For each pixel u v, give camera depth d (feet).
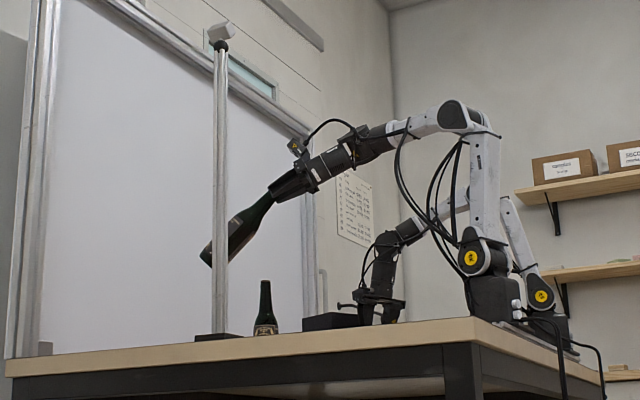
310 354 4.125
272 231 8.278
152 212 6.532
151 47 6.857
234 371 4.295
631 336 10.986
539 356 4.922
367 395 7.514
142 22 6.610
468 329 3.760
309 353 4.105
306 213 8.926
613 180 10.935
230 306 7.362
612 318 11.152
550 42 12.499
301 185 5.890
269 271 8.100
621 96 11.801
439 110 5.237
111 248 6.022
